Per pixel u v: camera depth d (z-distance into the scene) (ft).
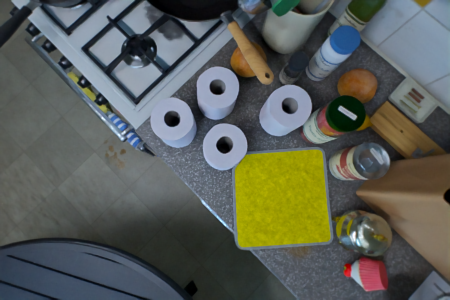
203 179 2.105
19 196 5.054
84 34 2.364
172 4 2.183
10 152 5.176
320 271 2.001
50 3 2.255
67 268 2.607
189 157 2.131
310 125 1.895
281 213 2.053
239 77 2.223
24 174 5.113
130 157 5.143
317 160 2.111
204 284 4.804
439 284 1.979
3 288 2.586
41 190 5.067
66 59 2.480
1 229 4.970
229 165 1.790
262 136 2.150
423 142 2.073
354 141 2.138
